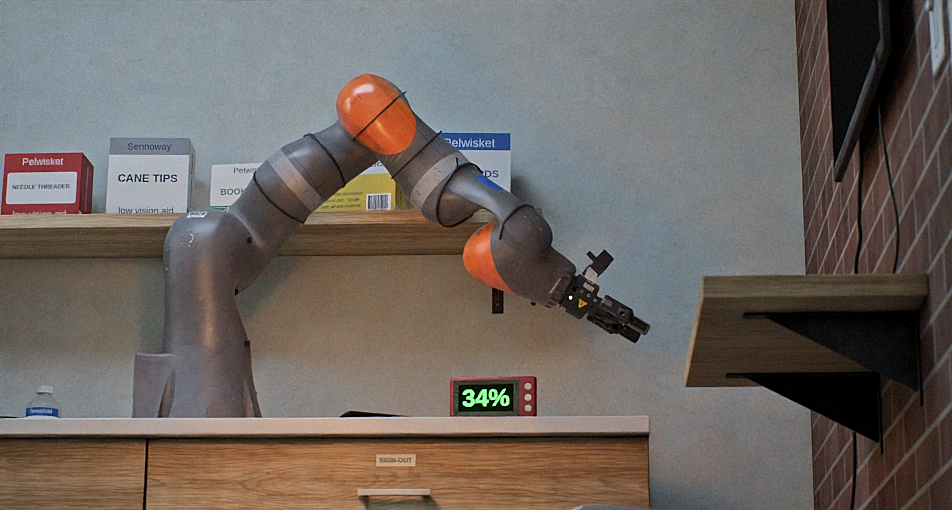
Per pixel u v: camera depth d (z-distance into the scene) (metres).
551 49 4.405
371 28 4.443
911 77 2.785
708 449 4.153
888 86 3.007
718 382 3.216
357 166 3.922
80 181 4.220
